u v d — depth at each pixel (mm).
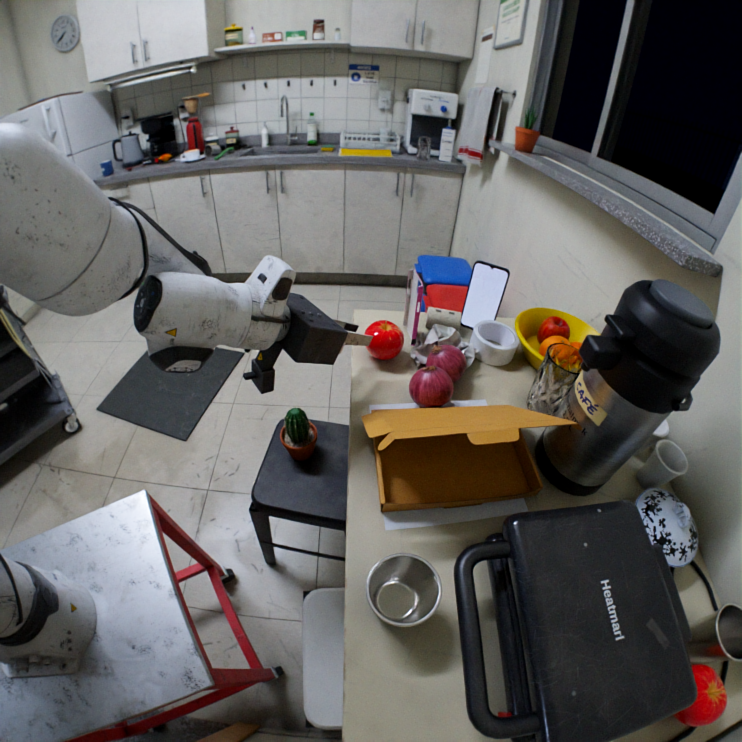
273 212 1931
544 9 738
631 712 189
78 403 1490
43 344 1816
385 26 1312
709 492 401
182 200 1832
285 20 1466
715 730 199
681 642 227
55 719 268
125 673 350
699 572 362
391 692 299
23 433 1180
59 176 159
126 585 450
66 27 1216
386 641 342
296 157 1686
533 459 535
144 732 553
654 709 185
